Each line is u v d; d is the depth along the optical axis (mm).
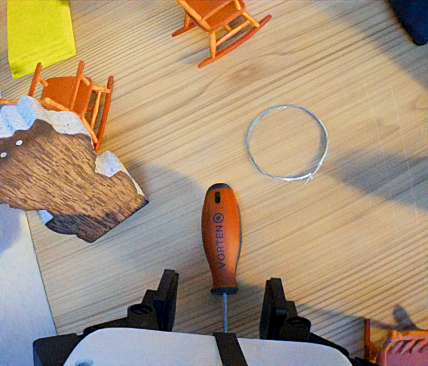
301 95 340
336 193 304
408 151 294
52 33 427
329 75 338
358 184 300
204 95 370
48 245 368
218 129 355
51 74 437
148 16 423
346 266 283
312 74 343
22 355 282
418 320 251
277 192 320
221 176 340
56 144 244
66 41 424
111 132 388
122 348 149
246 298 299
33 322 316
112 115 394
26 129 224
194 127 363
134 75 402
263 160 333
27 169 247
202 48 388
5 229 343
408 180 287
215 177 341
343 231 292
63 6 446
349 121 319
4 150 226
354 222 291
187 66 387
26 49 431
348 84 329
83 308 338
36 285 347
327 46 347
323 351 145
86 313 335
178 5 416
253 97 354
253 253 310
